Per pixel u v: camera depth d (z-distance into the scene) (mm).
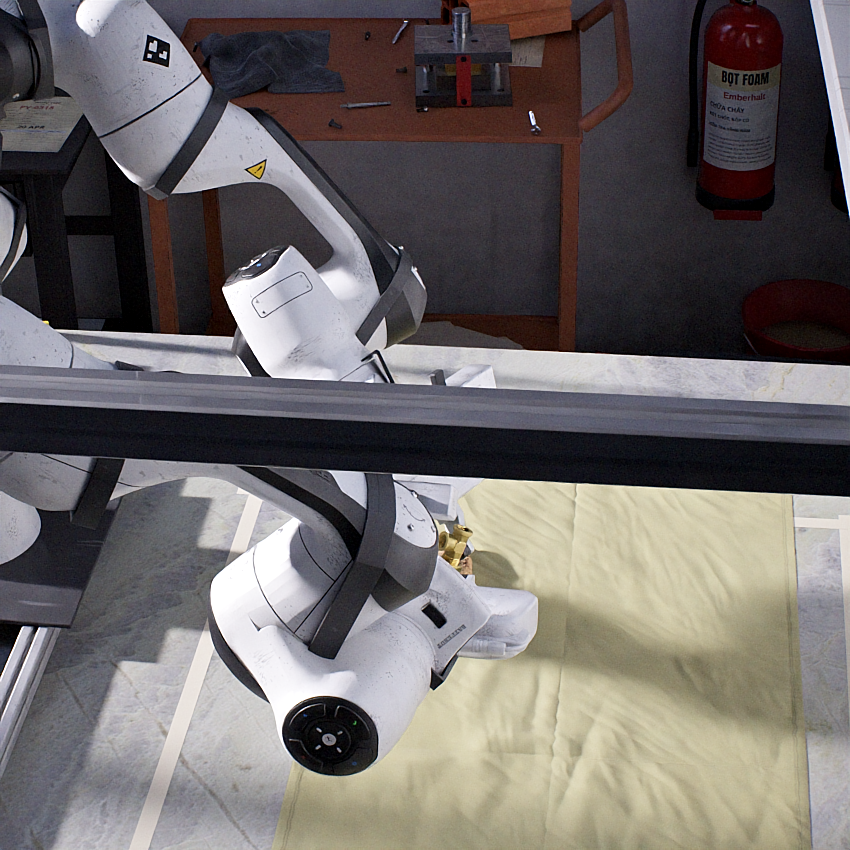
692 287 3852
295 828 1815
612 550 2143
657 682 1956
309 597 1386
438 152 3763
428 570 1390
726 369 2438
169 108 1710
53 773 1895
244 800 1851
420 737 1911
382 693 1390
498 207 3811
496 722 1922
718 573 2097
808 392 2384
